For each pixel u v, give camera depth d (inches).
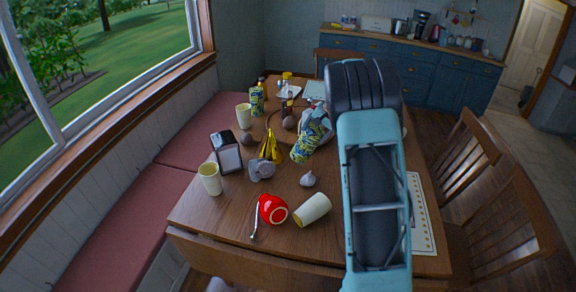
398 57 100.35
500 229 56.14
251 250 30.04
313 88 61.59
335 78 11.35
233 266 30.78
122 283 31.52
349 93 11.30
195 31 75.08
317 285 28.29
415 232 27.82
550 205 59.96
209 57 76.75
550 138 97.03
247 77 118.53
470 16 93.49
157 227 41.29
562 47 79.59
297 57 136.26
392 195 10.80
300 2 115.34
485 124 105.98
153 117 55.69
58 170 31.22
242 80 112.78
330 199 33.06
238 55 102.72
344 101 11.23
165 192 48.46
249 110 44.31
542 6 107.72
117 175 45.77
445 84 101.26
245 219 30.34
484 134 38.02
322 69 114.31
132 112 47.59
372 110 11.02
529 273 42.75
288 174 37.03
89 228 38.17
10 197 24.20
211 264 33.04
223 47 87.49
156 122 57.17
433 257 24.87
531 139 95.64
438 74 99.19
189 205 31.82
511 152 86.49
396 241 10.40
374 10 108.14
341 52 74.53
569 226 50.87
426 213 30.11
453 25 99.68
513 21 85.57
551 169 75.78
